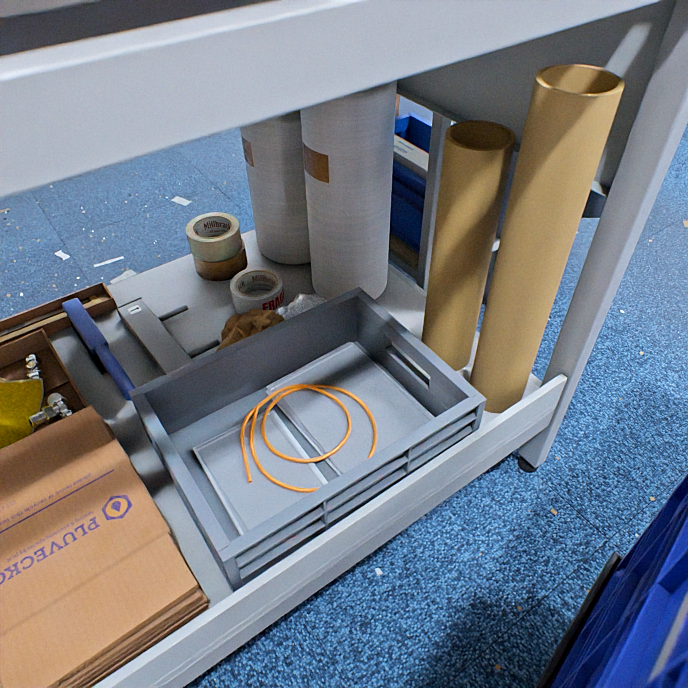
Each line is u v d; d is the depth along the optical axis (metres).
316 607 0.918
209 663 0.707
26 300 1.467
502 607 0.914
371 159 0.889
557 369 0.899
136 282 1.161
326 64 0.319
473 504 1.043
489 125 0.748
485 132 0.756
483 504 1.043
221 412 0.904
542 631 0.888
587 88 0.623
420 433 0.741
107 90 0.261
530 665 0.854
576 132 0.583
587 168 0.616
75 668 0.577
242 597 0.655
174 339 1.001
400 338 0.876
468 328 0.911
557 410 0.941
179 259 1.214
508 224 0.700
